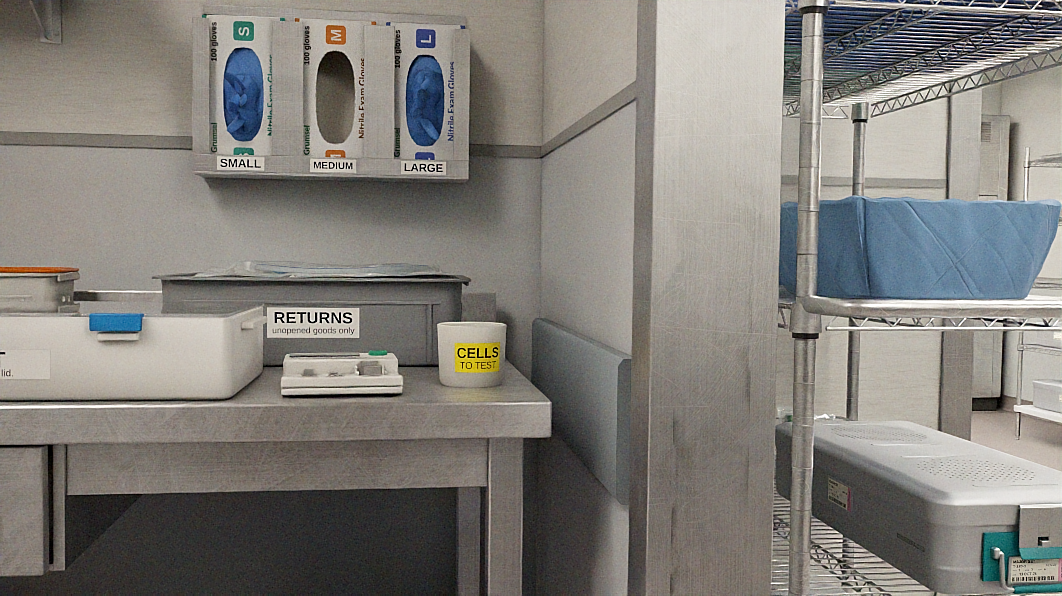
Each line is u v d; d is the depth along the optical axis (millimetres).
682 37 908
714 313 925
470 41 1642
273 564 1637
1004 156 6741
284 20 1526
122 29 1566
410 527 1665
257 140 1529
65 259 1570
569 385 1275
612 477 1025
